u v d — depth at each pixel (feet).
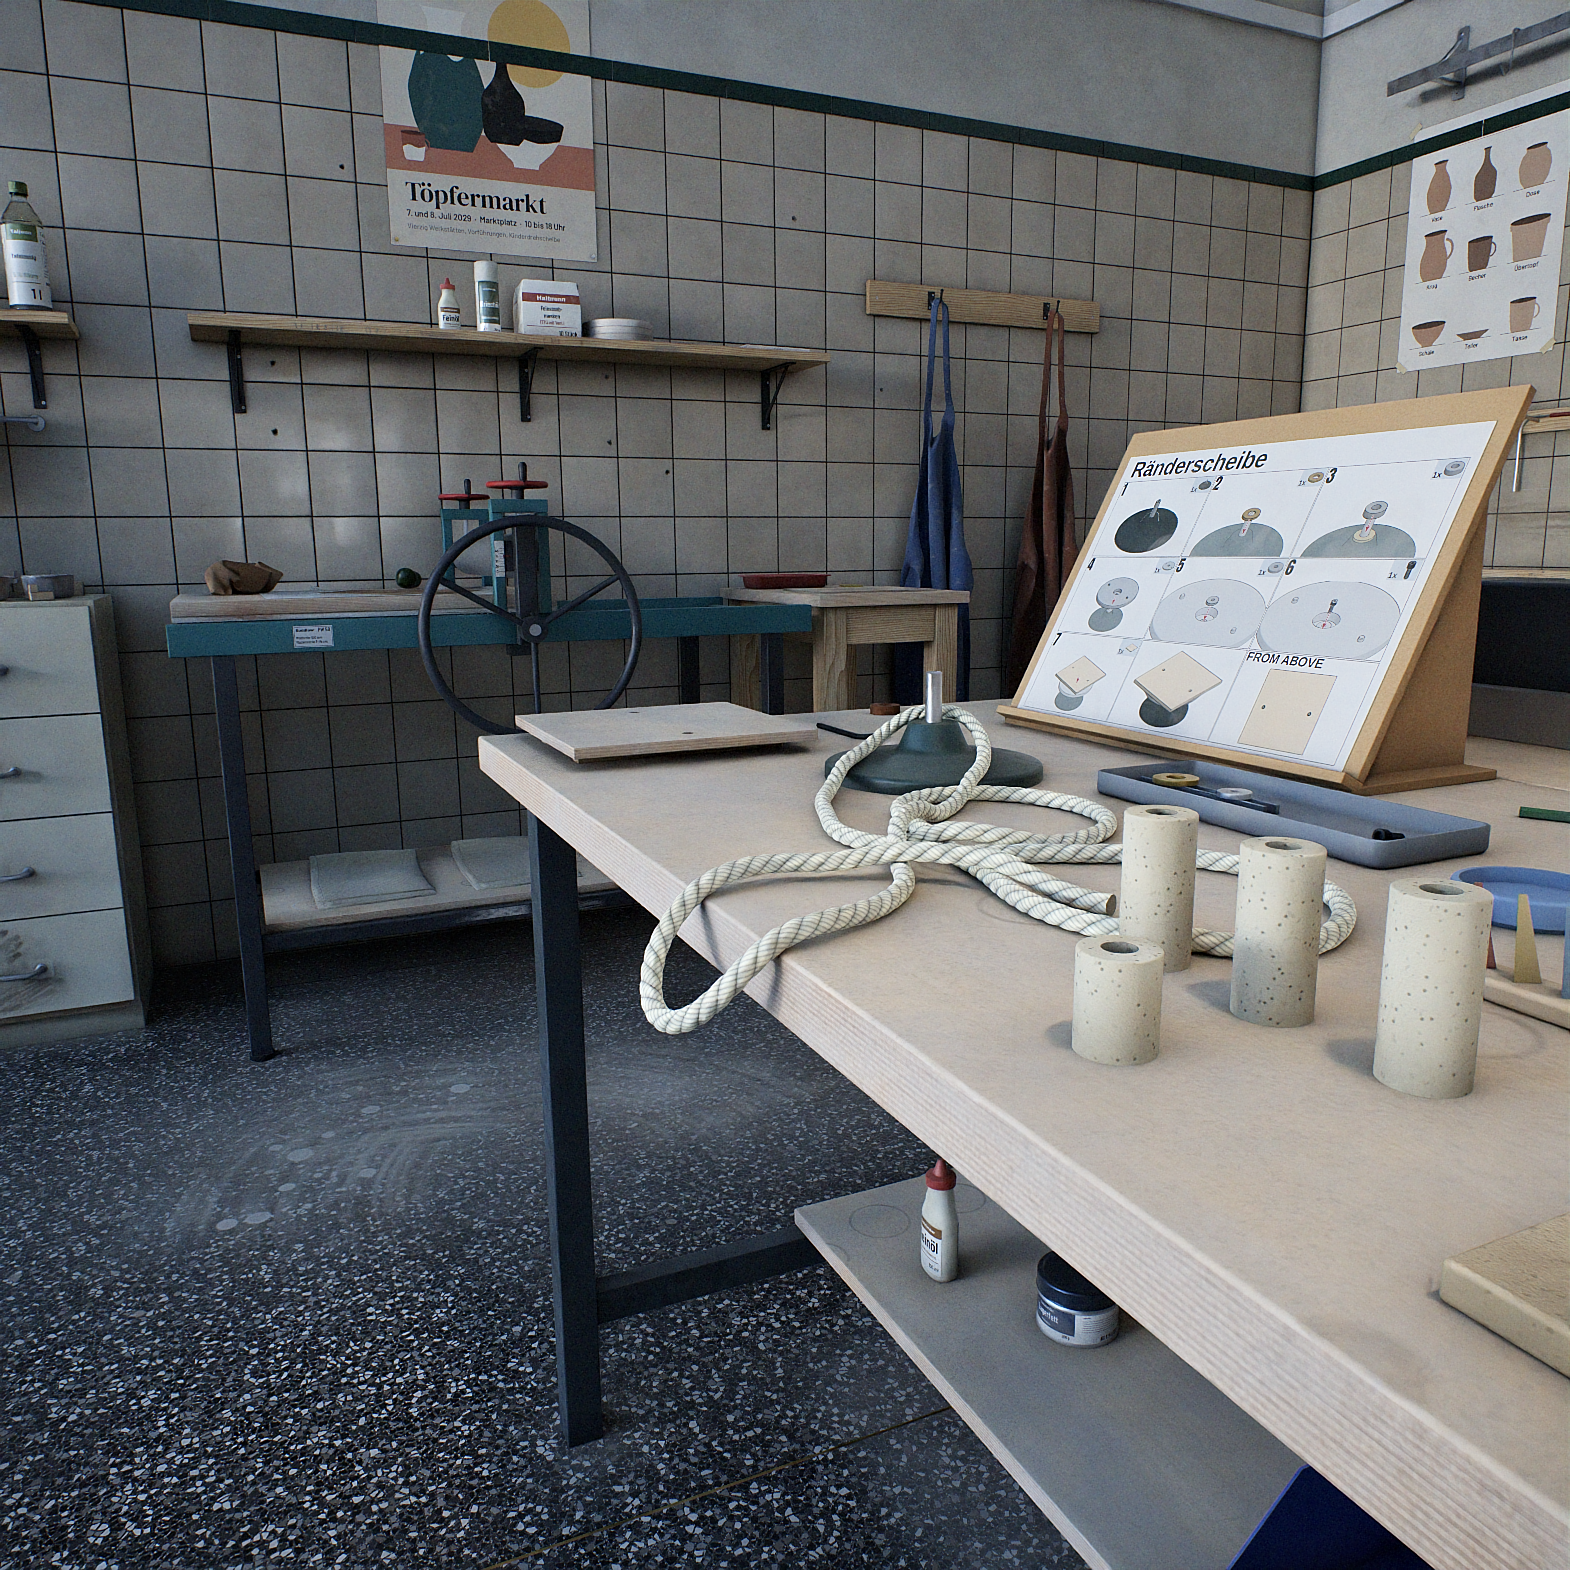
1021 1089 1.389
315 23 8.841
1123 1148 1.251
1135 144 11.987
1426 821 2.547
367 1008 8.707
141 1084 7.478
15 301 8.017
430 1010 8.662
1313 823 2.650
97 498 8.791
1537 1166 1.203
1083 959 1.458
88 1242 5.755
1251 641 3.418
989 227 11.465
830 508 11.269
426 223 9.397
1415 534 3.087
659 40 9.901
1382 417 3.339
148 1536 4.017
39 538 8.681
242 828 7.521
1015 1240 4.568
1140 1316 1.138
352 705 9.792
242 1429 4.517
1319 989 1.691
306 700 9.632
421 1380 4.786
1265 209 12.802
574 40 9.620
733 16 10.119
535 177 9.676
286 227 9.002
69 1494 4.198
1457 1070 1.348
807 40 10.419
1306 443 3.545
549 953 4.057
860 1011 1.631
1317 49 12.734
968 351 11.597
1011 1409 3.668
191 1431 4.506
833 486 11.244
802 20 10.370
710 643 10.997
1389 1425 0.884
